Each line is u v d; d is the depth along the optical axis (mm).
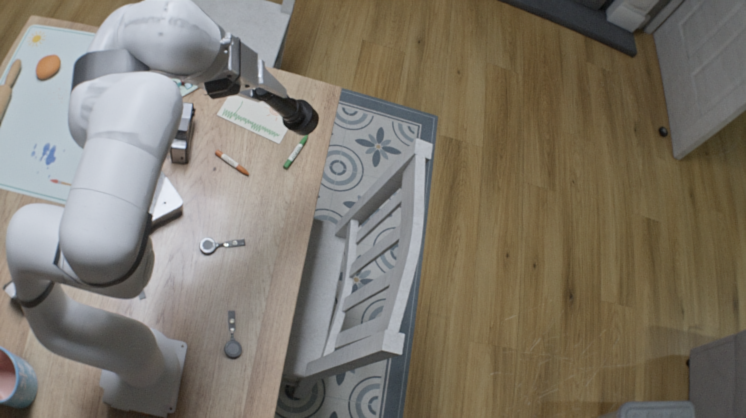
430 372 1826
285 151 1150
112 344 650
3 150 968
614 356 2050
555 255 2154
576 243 2208
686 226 2450
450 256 2021
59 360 862
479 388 1850
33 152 987
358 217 1309
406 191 1048
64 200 973
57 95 1049
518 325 1987
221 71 608
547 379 1932
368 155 2091
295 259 1064
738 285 2423
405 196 1049
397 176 1113
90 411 845
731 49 2250
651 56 2915
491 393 1854
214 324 972
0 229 912
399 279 938
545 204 2240
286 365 1264
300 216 1102
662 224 2402
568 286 2115
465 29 2520
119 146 457
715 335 2251
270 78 733
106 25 516
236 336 975
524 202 2212
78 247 429
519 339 1965
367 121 2152
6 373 811
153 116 477
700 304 2291
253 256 1043
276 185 1114
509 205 2185
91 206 437
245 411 927
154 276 974
